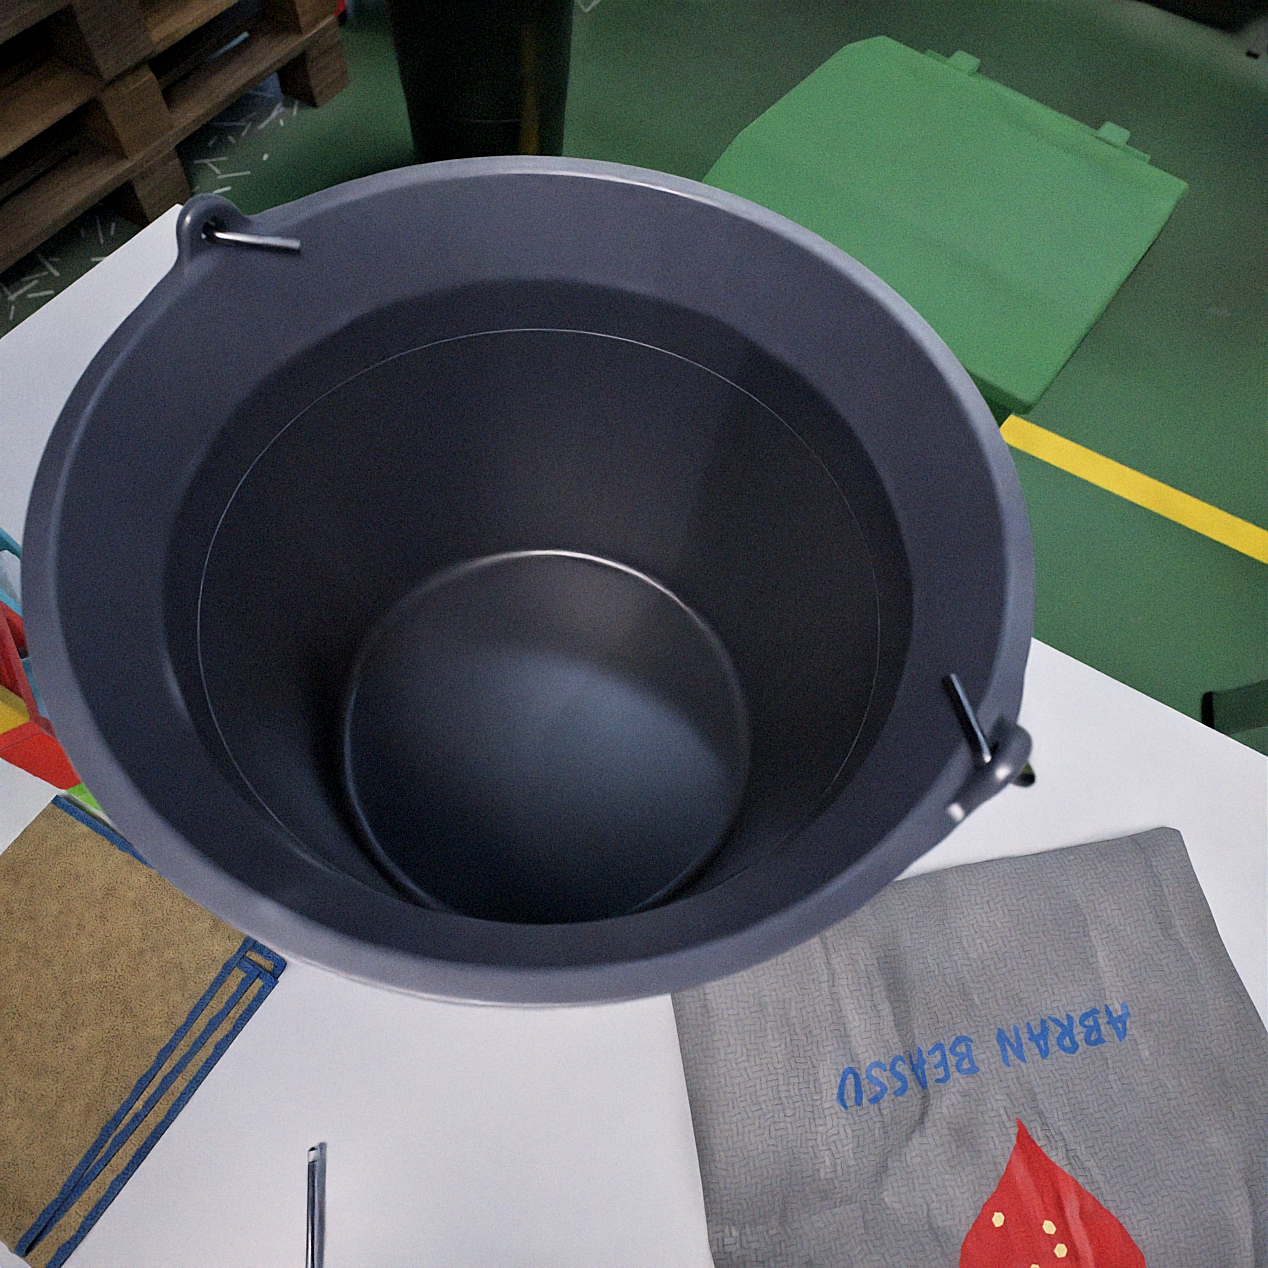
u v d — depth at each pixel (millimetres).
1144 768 492
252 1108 386
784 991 404
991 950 434
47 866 419
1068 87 2122
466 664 488
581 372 411
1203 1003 420
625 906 434
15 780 444
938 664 279
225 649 334
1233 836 478
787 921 217
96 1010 393
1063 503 1531
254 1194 372
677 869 444
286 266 324
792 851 257
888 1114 391
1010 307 799
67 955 402
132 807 218
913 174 865
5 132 1358
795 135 879
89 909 412
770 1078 389
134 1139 375
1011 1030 415
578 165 344
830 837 250
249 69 1698
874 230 833
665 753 472
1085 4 2305
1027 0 2293
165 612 287
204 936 410
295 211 320
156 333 293
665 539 489
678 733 478
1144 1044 415
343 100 1897
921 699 276
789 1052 394
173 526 301
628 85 1997
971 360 794
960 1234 381
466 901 430
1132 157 949
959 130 903
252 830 246
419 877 433
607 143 1895
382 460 416
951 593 290
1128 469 1577
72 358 571
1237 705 1291
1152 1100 407
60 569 249
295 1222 369
